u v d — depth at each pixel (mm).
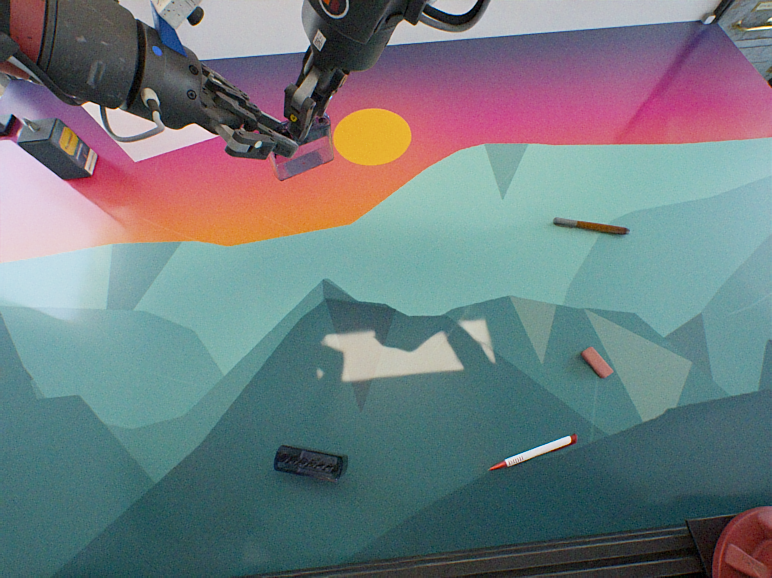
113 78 261
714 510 469
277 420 526
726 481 483
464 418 522
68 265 644
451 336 575
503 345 567
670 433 509
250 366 560
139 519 476
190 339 581
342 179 717
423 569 416
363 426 520
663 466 492
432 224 667
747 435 506
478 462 498
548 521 467
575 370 549
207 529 470
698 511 469
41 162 681
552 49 880
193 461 505
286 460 457
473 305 597
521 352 562
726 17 1115
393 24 263
